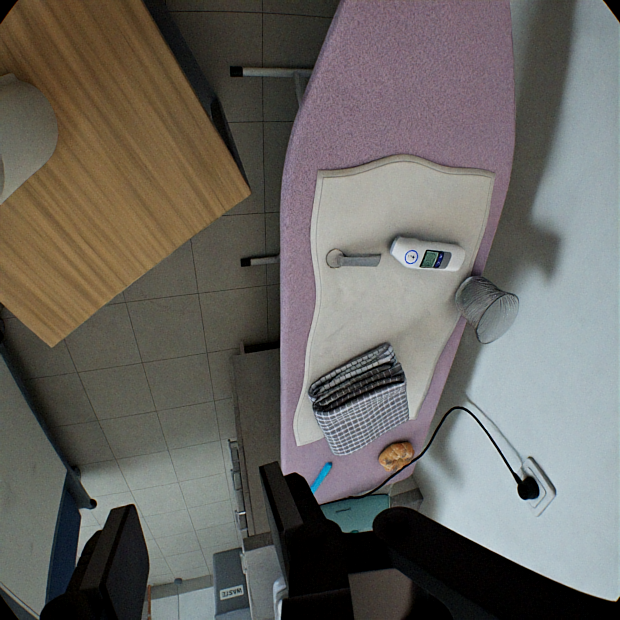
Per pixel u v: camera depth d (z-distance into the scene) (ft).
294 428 2.250
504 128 1.554
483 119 1.503
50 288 1.475
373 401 1.942
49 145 1.127
